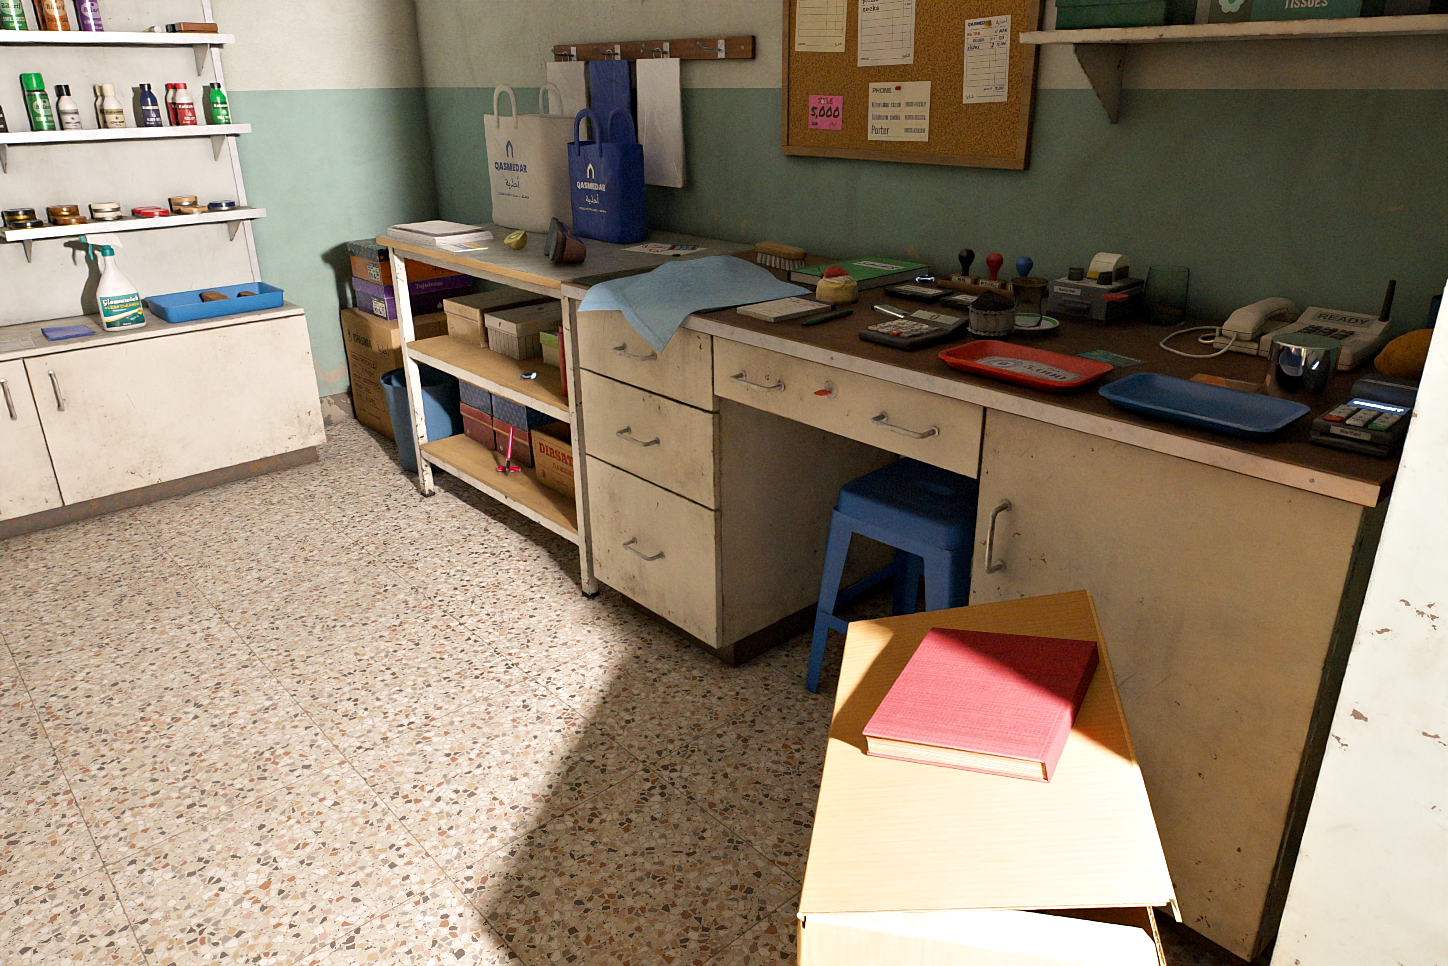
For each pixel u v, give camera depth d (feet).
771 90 7.668
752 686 6.778
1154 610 4.209
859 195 7.295
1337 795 2.487
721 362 5.899
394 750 6.176
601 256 7.802
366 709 6.580
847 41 6.957
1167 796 4.395
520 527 9.212
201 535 9.126
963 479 6.316
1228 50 5.228
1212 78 5.320
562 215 8.943
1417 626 2.252
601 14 8.942
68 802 5.763
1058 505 4.427
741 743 6.202
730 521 6.449
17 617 7.764
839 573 6.314
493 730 6.354
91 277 9.897
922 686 3.549
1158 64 5.507
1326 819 2.523
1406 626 2.269
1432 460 2.146
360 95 11.224
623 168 8.140
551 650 7.232
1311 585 3.703
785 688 6.752
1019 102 6.119
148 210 9.725
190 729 6.399
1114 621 4.367
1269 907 4.229
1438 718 2.269
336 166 11.257
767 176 7.934
